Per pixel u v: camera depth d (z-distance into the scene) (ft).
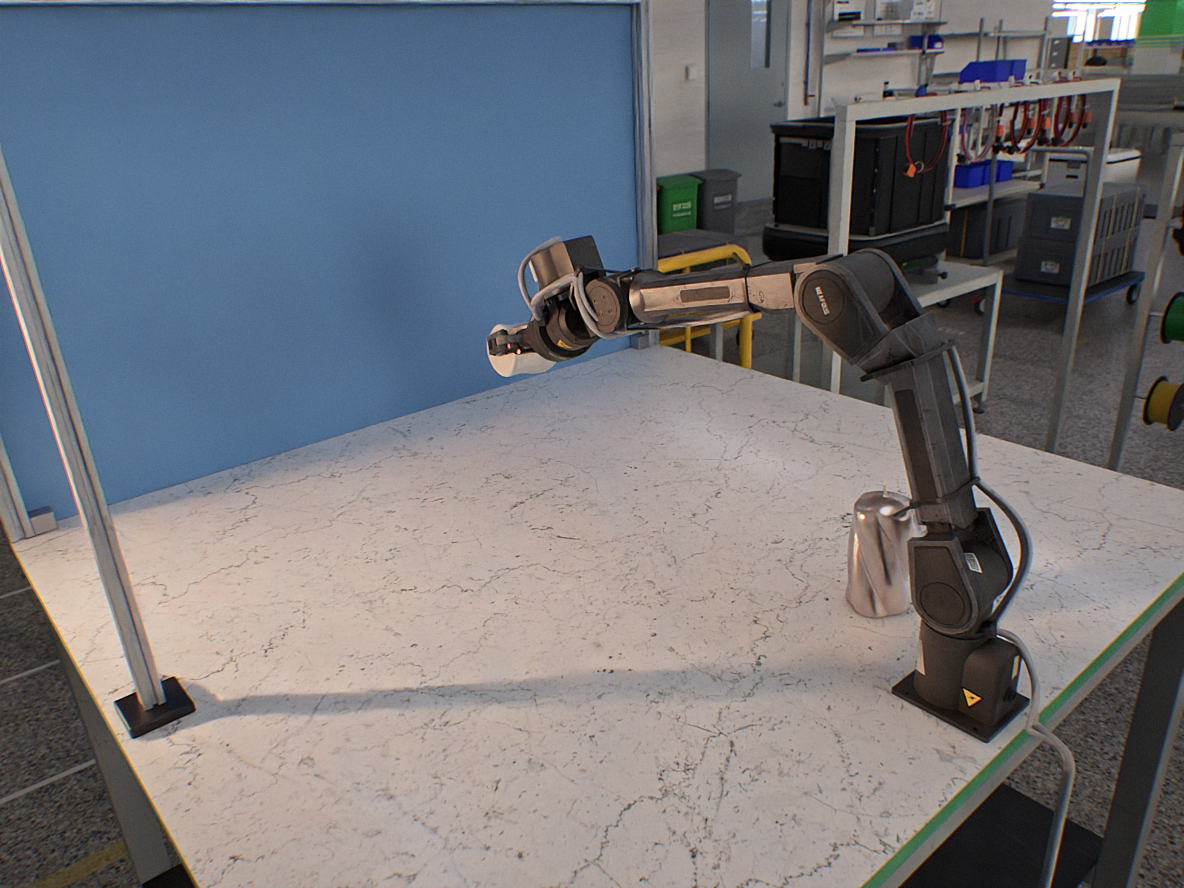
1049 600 3.312
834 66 25.589
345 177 4.691
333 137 4.591
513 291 5.589
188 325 4.384
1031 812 5.035
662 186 20.992
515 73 5.173
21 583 9.321
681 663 3.061
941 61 28.662
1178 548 3.608
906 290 2.634
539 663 3.093
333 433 5.055
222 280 4.430
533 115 5.330
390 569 3.710
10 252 2.306
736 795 2.508
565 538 3.890
